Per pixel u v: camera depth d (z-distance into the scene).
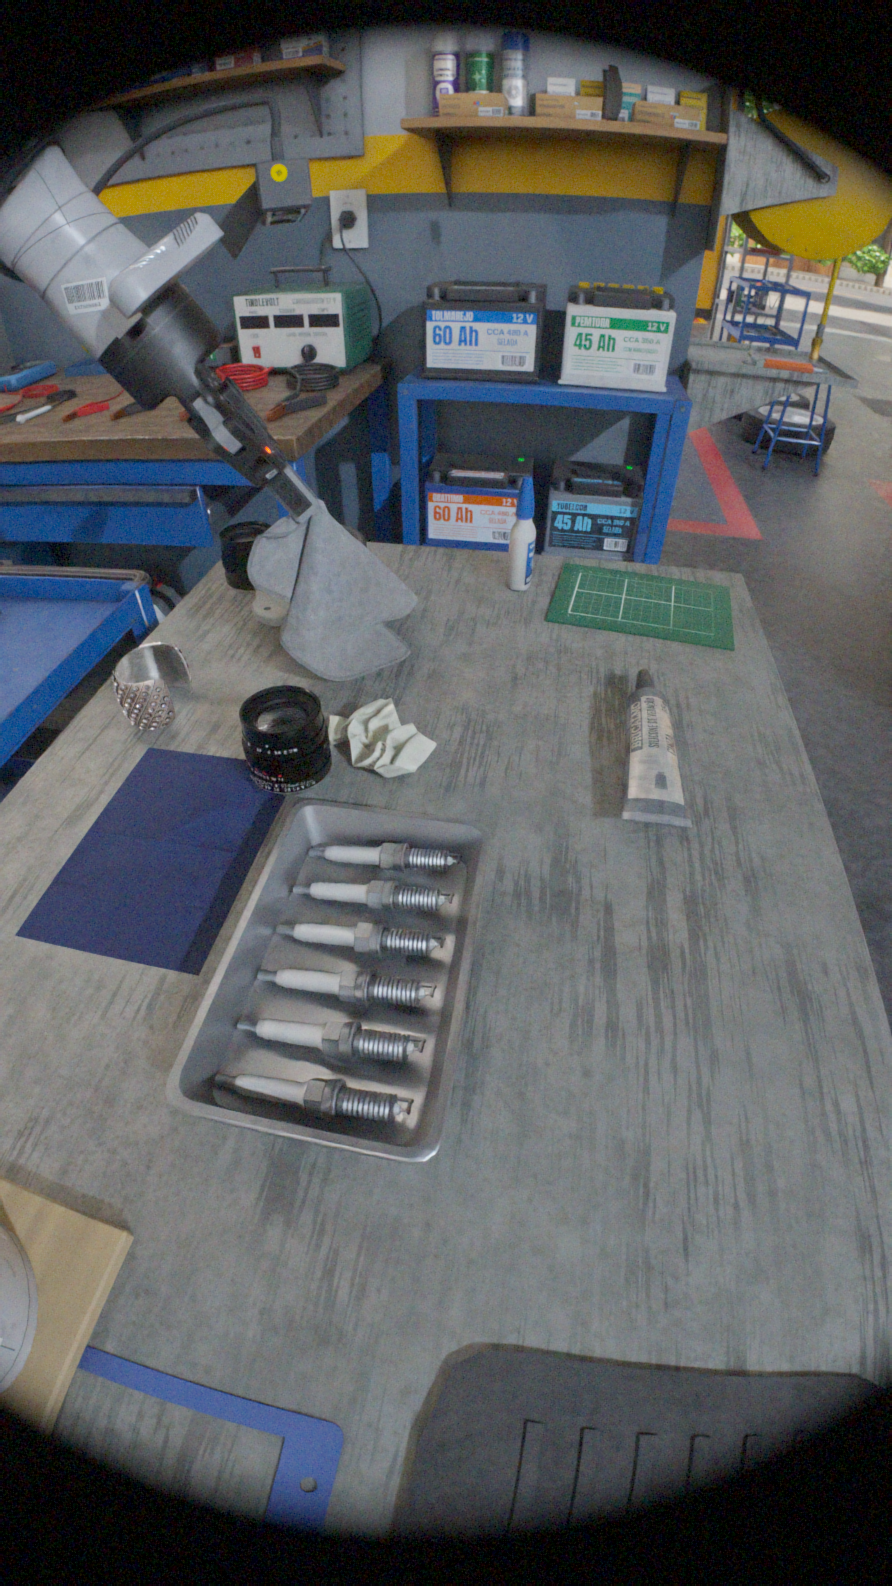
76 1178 0.285
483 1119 0.309
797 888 0.406
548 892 0.406
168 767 0.492
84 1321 0.234
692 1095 0.315
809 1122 0.302
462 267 1.384
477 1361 0.235
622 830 0.443
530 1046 0.335
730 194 1.112
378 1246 0.269
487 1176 0.290
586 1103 0.314
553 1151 0.298
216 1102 0.309
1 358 1.564
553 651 0.604
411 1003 0.335
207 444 0.402
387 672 0.581
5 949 0.376
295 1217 0.277
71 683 0.676
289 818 0.412
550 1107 0.313
